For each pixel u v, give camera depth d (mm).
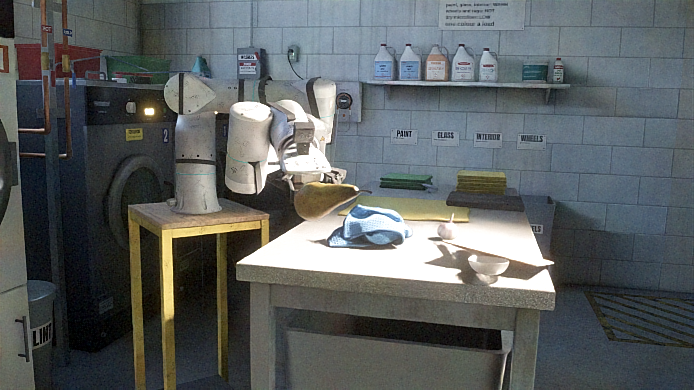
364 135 4375
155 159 3236
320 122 1676
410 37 4194
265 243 1812
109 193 2824
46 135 2503
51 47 2460
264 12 4422
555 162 4080
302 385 1304
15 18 3426
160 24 4637
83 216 2721
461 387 1214
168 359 1675
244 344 2983
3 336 1937
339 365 1271
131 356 2795
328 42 4339
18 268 1994
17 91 2713
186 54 4620
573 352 2968
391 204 1991
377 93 4307
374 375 1256
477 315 1152
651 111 3886
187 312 3417
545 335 3192
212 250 4010
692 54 3776
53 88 2489
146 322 3239
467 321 1159
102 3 4215
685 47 3780
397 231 1374
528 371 1134
